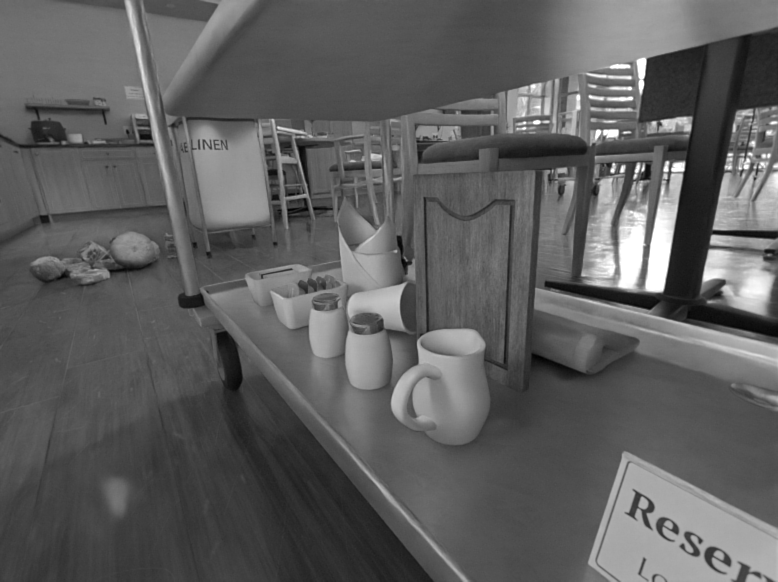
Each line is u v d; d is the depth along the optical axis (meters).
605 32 0.339
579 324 0.454
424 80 0.485
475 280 0.386
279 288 0.583
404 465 0.287
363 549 0.425
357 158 7.017
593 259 1.603
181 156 2.172
